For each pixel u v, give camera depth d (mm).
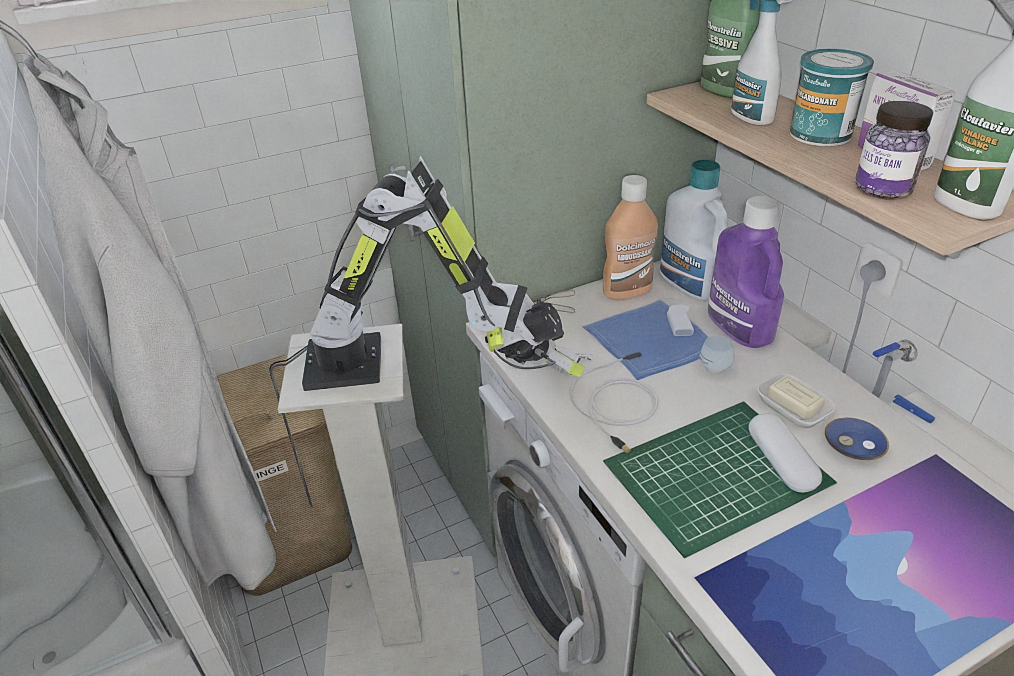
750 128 1308
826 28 1298
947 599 1017
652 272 1611
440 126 1410
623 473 1218
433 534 2249
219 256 1896
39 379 1096
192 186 1773
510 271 1565
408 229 1699
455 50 1255
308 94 1783
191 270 1882
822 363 1425
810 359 1436
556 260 1607
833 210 1407
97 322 1168
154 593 1418
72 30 1504
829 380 1386
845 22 1261
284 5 1657
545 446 1417
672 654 1224
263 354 2109
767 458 1219
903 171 1049
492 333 1281
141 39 1565
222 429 1425
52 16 1456
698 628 1110
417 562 2157
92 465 1189
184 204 1787
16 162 1146
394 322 2259
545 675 1885
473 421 1843
